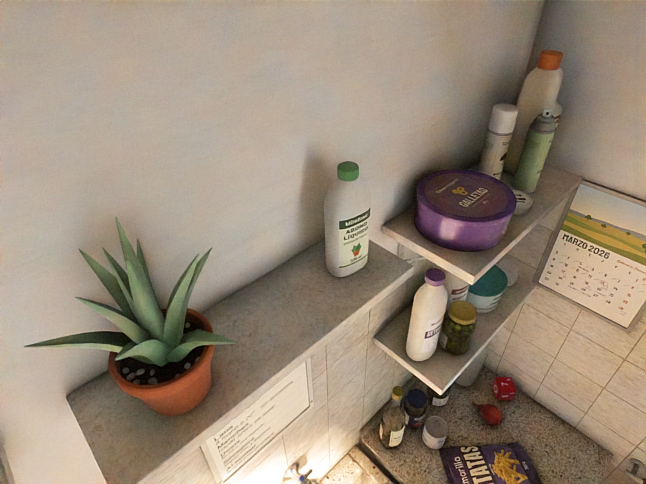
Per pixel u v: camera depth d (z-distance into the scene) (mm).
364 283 658
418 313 945
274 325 595
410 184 888
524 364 1471
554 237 1163
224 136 510
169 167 477
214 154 512
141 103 423
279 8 485
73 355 499
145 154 450
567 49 948
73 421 543
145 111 430
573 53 942
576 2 896
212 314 613
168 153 468
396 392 1221
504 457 1303
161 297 553
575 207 1087
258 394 524
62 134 386
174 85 439
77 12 353
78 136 396
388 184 826
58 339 398
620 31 863
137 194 464
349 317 606
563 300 1242
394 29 637
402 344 1091
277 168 596
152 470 445
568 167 1062
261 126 543
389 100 707
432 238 820
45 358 475
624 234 1028
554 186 982
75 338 407
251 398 517
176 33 417
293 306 623
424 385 1564
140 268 399
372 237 876
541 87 889
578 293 1190
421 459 1356
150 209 484
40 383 485
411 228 865
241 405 508
